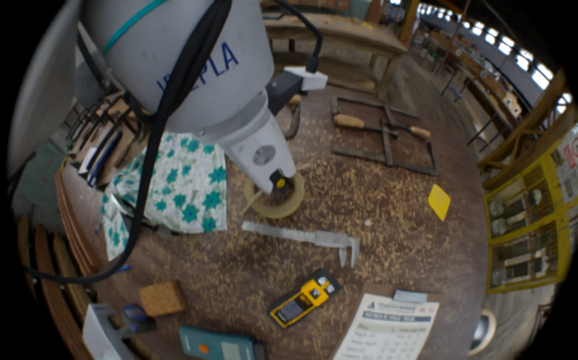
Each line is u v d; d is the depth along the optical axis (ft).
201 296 0.712
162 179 1.056
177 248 0.839
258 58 0.241
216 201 0.991
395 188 1.065
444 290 0.675
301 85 0.491
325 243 0.879
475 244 0.799
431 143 1.195
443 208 0.974
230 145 0.365
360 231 0.930
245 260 0.843
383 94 4.627
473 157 4.734
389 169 1.138
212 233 0.906
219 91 0.226
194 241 0.873
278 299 0.723
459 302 0.588
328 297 0.687
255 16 0.183
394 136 1.252
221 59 0.187
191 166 1.112
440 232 0.892
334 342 0.604
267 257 0.857
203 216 0.940
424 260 0.810
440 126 1.447
